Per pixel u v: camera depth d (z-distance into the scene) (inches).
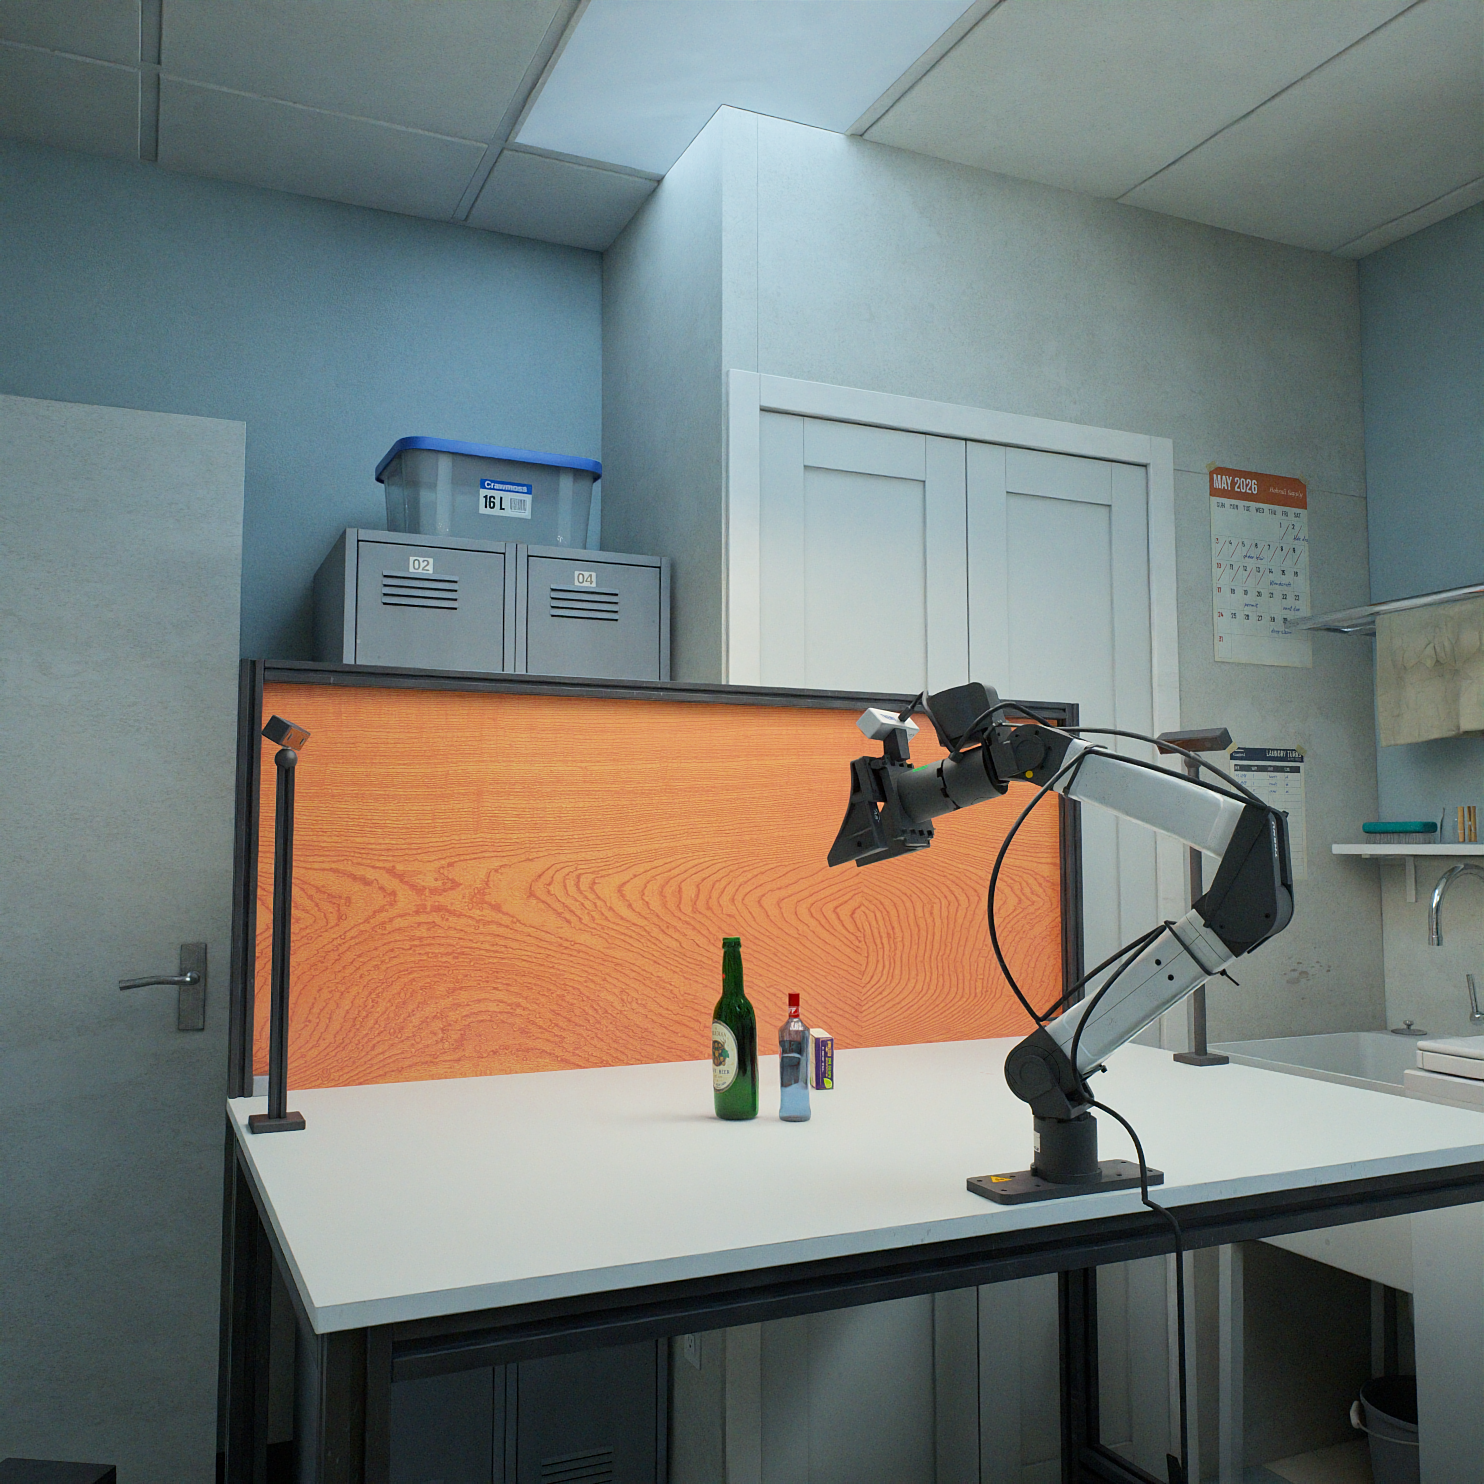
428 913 76.67
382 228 111.52
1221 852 49.04
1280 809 112.49
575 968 80.11
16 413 91.71
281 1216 48.37
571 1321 42.87
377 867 75.65
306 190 107.82
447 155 102.34
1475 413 110.01
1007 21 85.66
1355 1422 96.48
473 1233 46.26
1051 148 101.34
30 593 91.25
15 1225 88.26
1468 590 96.49
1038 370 105.26
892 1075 77.60
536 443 115.76
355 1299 39.58
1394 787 115.97
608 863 81.44
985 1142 60.26
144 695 93.52
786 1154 57.96
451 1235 46.02
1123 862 105.23
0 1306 87.61
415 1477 87.90
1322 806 114.60
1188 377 111.71
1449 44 88.14
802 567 95.21
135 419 94.57
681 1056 82.56
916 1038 89.70
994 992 92.58
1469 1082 76.06
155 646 94.01
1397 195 108.72
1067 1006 94.57
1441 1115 66.19
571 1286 42.11
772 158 96.63
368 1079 74.64
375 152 101.89
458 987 77.10
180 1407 91.21
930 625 99.33
